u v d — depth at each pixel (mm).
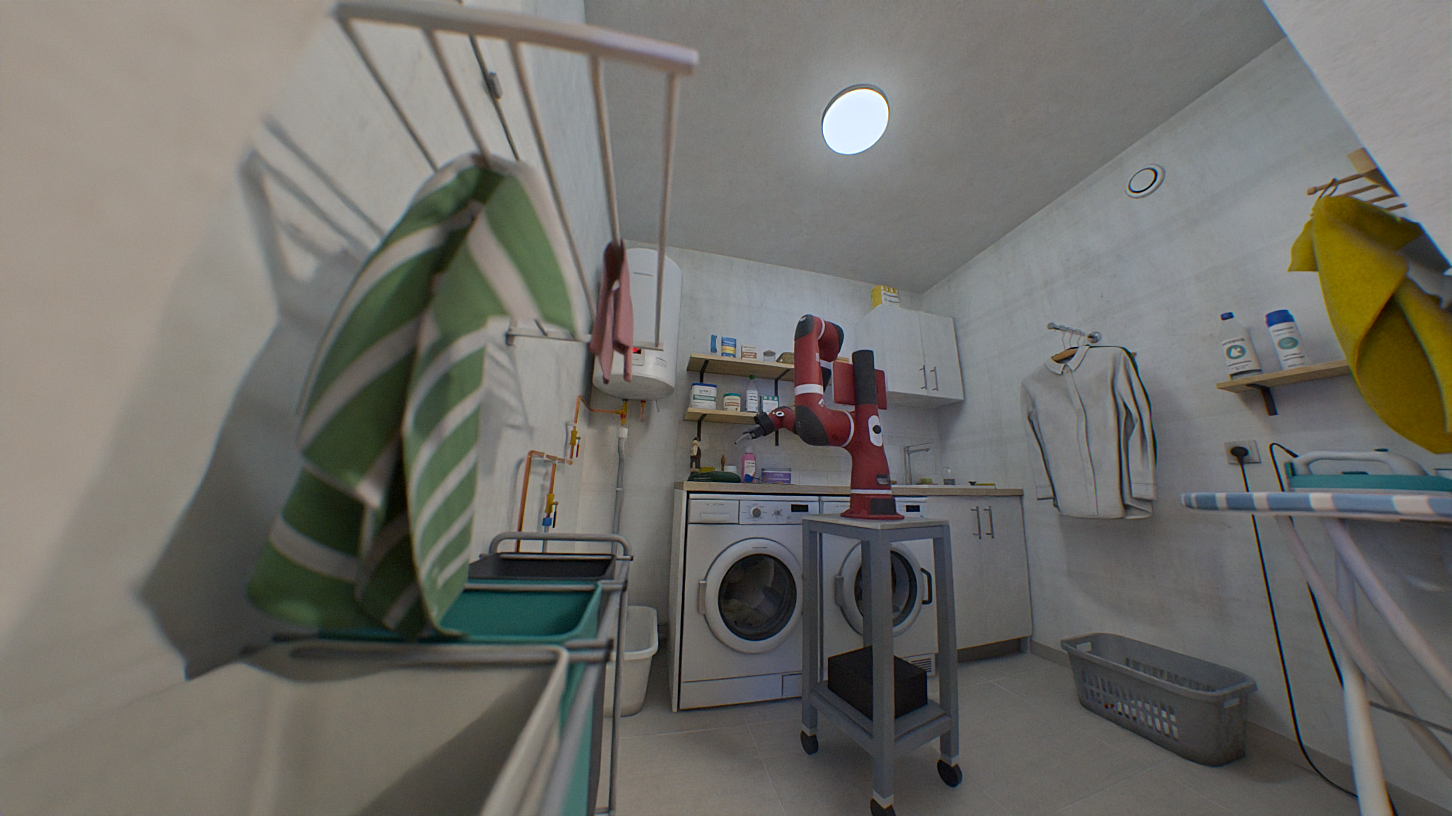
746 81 1287
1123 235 1406
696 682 1272
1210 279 1114
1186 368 1186
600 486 1892
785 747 1068
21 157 56
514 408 907
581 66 1119
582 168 1319
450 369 287
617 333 490
